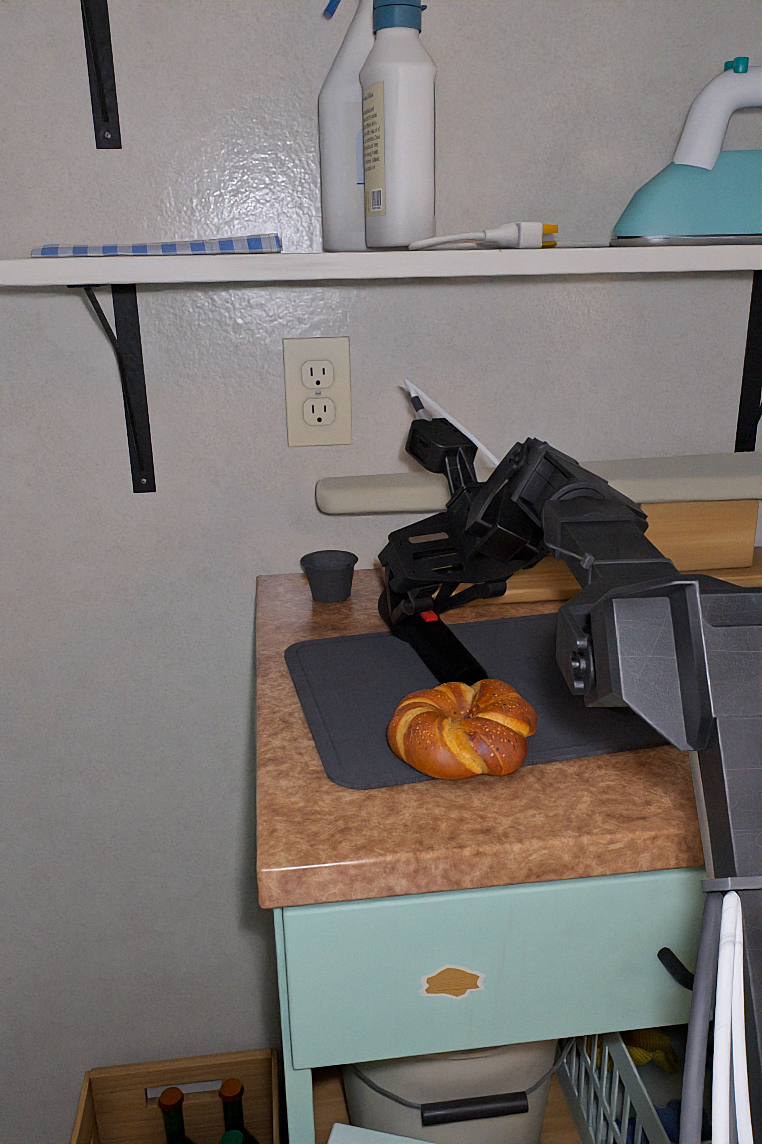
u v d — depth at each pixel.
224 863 1.162
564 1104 1.010
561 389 1.020
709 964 0.284
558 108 0.927
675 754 0.658
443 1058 0.777
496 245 0.866
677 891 0.590
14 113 0.868
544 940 0.589
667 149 0.953
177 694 1.079
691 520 0.965
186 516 1.013
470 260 0.712
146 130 0.887
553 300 0.988
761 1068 0.290
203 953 1.201
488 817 0.589
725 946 0.286
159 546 1.020
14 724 1.066
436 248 0.772
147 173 0.899
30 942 1.163
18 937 1.158
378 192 0.757
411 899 0.568
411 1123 0.828
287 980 0.577
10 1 0.839
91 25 0.813
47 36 0.852
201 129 0.892
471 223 0.952
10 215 0.895
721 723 0.317
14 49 0.852
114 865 1.142
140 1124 1.234
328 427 0.995
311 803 0.607
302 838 0.571
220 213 0.918
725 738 0.316
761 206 0.780
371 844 0.564
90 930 1.168
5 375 0.942
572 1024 0.615
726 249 0.734
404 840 0.567
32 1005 1.194
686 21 0.916
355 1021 0.591
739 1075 0.280
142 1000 1.213
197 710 1.089
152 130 0.887
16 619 1.026
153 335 0.948
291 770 0.646
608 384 1.025
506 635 0.856
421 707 0.656
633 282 0.992
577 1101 0.971
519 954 0.590
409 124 0.728
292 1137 0.637
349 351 0.973
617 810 0.593
